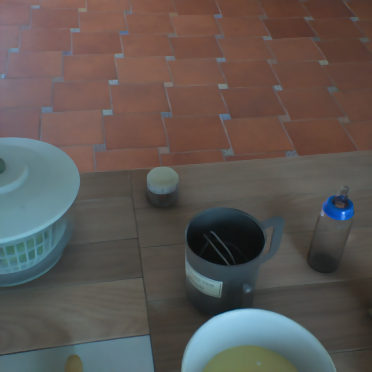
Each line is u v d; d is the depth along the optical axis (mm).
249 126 2911
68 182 885
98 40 3587
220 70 3354
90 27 3722
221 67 3382
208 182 1140
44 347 837
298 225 1053
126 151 2708
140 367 816
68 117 2912
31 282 928
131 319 878
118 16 3869
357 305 916
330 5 4118
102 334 856
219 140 2806
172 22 3835
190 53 3506
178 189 1120
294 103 3096
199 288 854
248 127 2904
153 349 839
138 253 983
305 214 1077
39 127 2834
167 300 908
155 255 981
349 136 2871
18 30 3635
